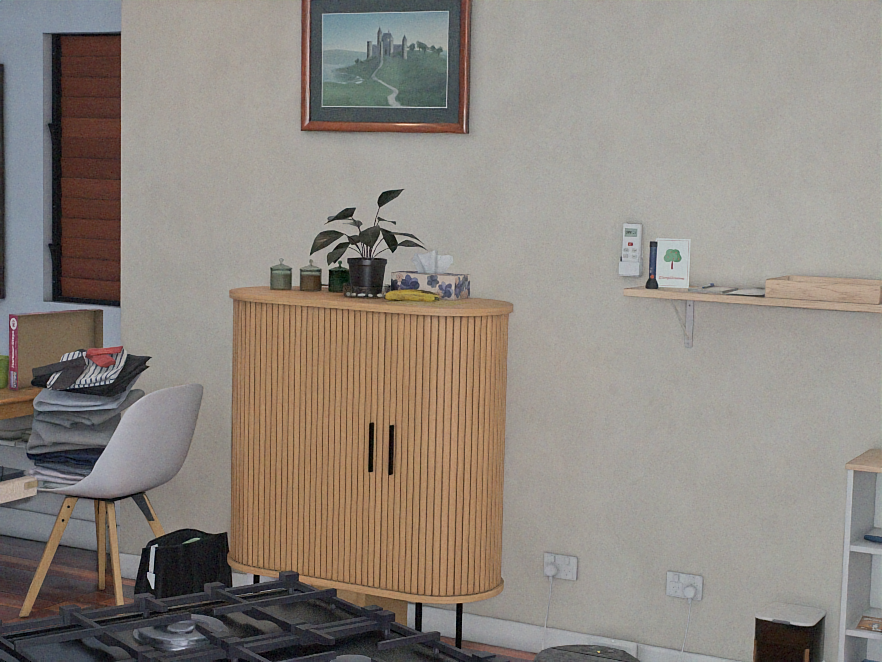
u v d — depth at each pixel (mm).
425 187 5410
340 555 5147
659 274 4910
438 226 5399
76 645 2349
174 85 5868
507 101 5239
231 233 5803
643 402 5101
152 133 5934
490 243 5312
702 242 4965
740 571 4995
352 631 2410
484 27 5257
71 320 6017
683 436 5047
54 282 7565
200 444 5948
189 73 5832
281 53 5637
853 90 4708
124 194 6019
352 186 5545
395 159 5456
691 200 4971
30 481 3534
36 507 6692
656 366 5071
